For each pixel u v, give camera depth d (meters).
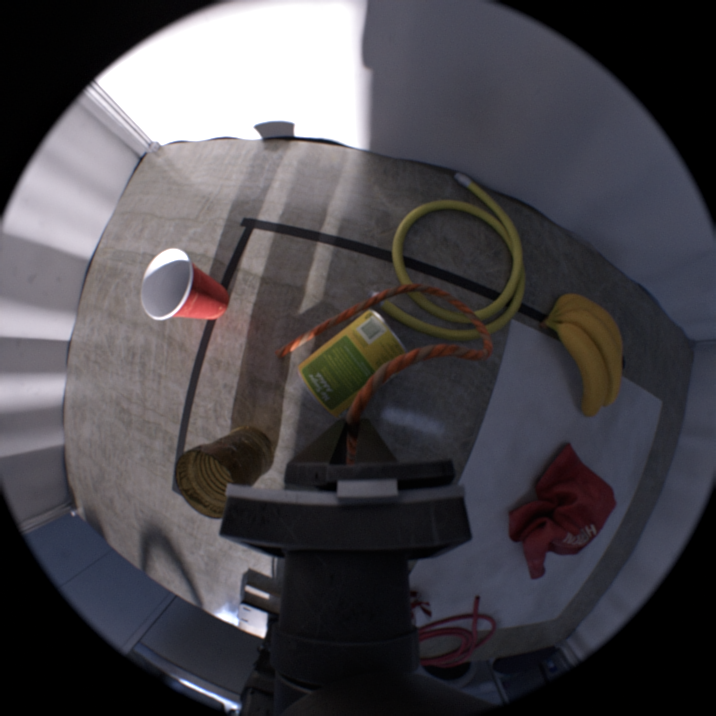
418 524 0.079
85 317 0.338
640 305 0.308
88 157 0.219
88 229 0.304
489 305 0.318
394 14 0.098
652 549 0.233
